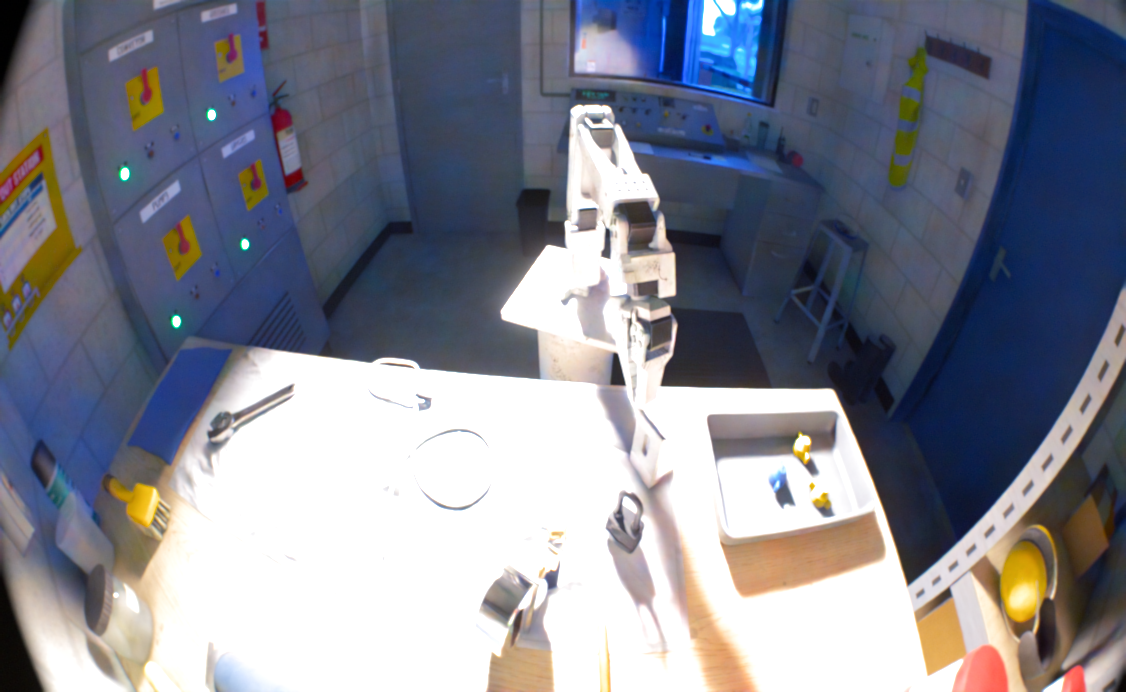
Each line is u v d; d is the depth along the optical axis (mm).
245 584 245
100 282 386
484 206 2678
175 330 689
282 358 505
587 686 252
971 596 193
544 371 653
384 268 2429
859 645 238
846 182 1989
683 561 337
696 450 435
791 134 2208
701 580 321
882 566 294
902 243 1474
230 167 895
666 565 334
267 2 979
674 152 1882
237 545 273
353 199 2190
